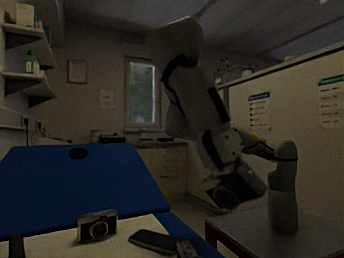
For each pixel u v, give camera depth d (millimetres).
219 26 2837
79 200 739
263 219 807
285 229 705
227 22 2738
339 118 1115
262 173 1589
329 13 2564
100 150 1169
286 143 711
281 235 679
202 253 486
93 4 2322
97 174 924
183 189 2680
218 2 2318
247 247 611
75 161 1013
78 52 2653
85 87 2673
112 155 1127
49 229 606
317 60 1220
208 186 387
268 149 752
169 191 2596
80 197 756
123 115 2868
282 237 666
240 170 328
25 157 985
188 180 2682
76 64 2628
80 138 2627
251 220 799
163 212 748
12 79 1277
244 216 838
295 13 2553
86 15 2533
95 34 2749
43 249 506
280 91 1446
